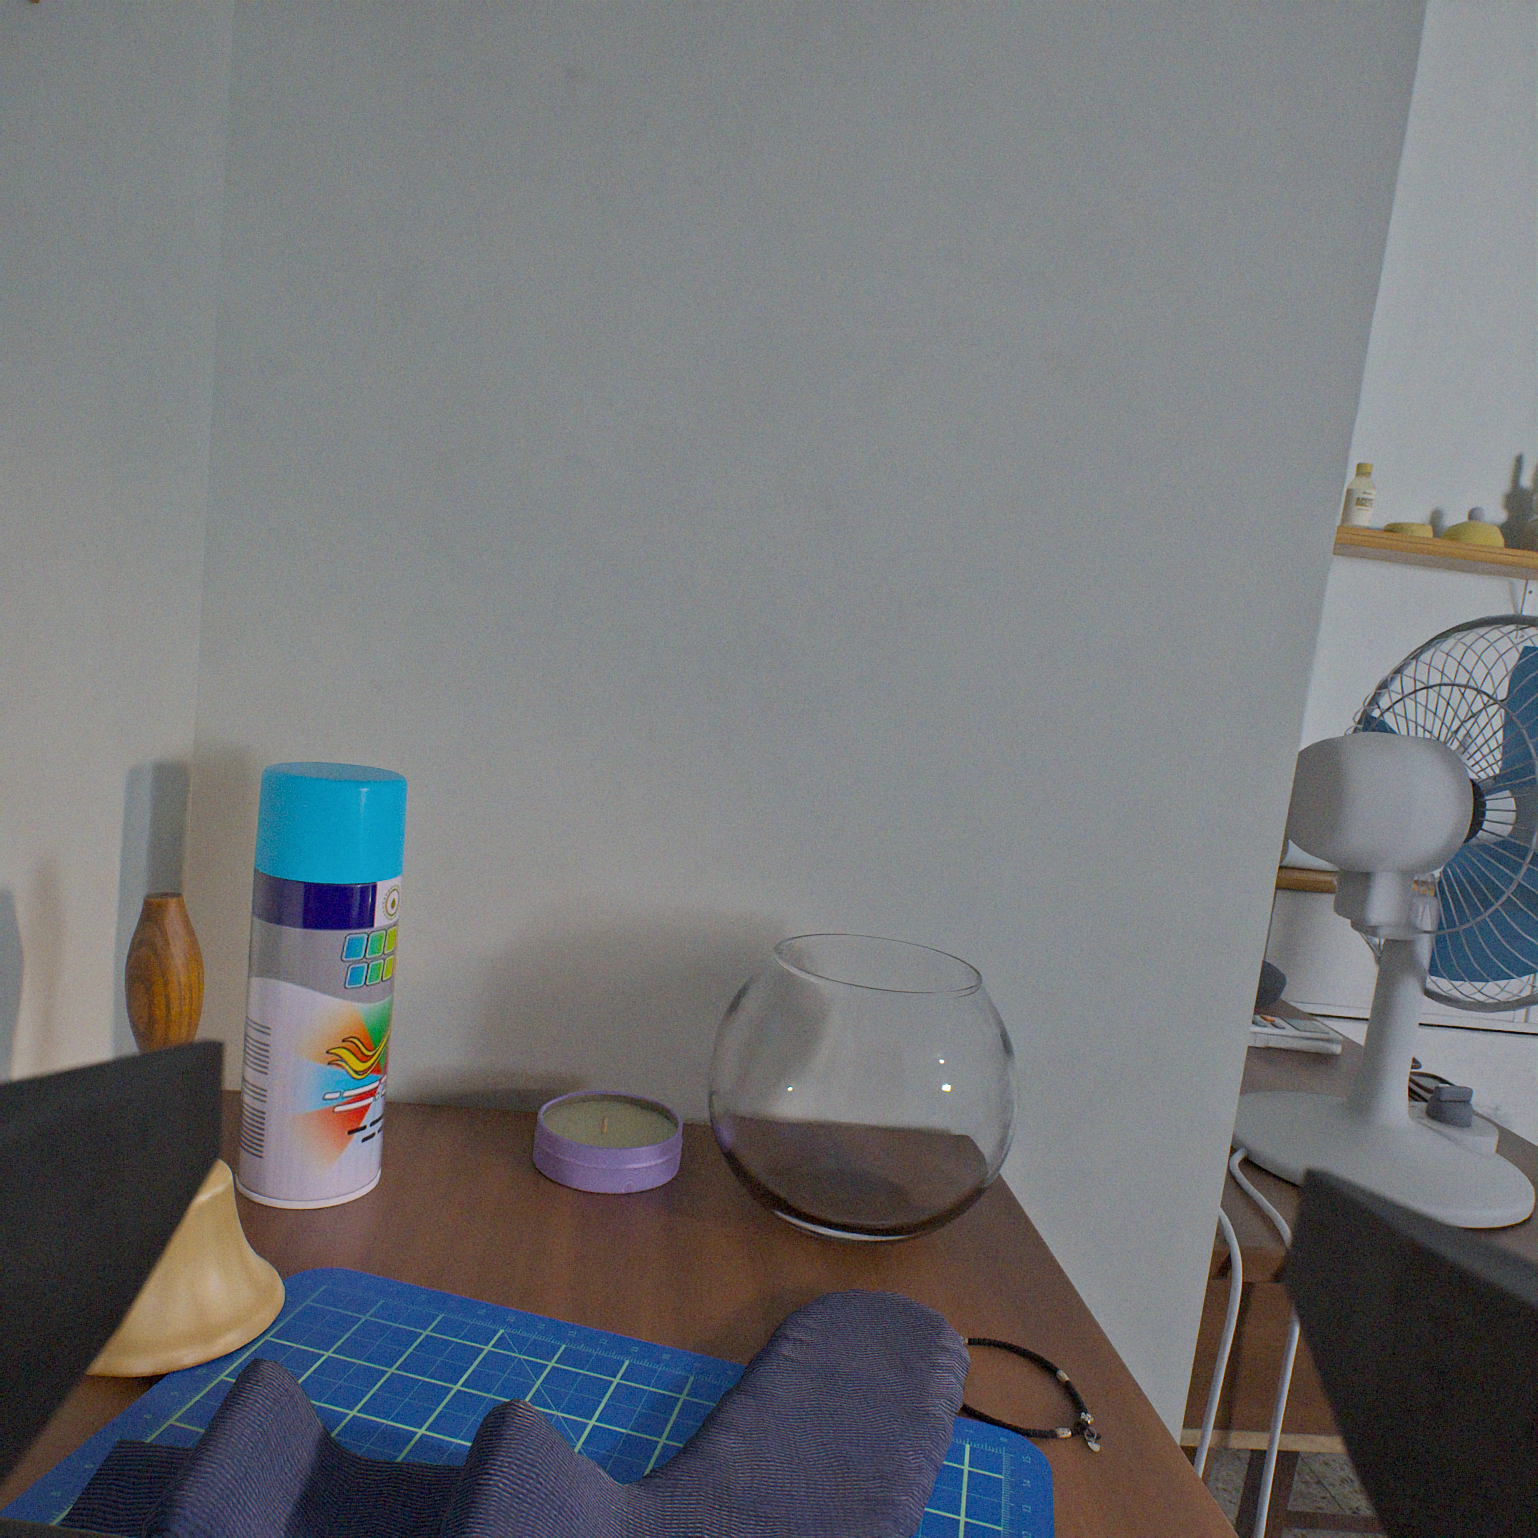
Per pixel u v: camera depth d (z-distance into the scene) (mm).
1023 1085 713
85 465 489
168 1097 88
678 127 621
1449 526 2246
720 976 686
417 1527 344
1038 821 691
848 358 645
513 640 649
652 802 669
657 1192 593
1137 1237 734
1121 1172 727
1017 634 675
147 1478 350
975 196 640
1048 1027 709
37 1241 75
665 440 642
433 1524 346
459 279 621
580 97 615
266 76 599
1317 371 670
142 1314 415
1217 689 690
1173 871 703
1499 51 2133
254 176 605
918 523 661
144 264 524
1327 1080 1132
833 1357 452
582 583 648
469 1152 613
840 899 687
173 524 584
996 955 700
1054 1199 725
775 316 639
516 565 644
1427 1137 904
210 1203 432
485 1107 684
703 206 628
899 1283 534
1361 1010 1761
